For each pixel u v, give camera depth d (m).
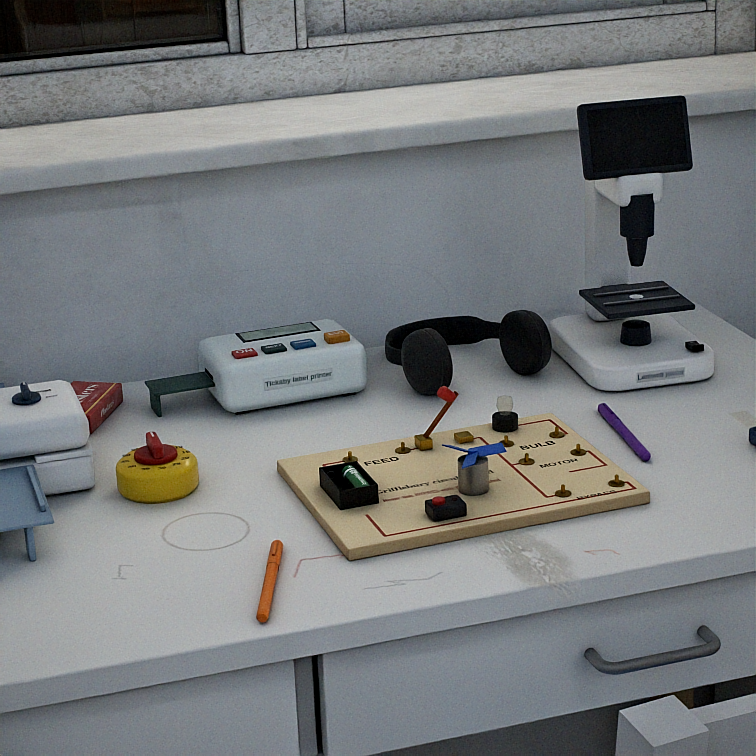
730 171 2.047
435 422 1.637
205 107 1.997
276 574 1.428
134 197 1.847
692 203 2.045
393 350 1.830
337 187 1.910
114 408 1.789
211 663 1.340
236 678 1.364
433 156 1.932
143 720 1.352
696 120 2.013
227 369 1.744
